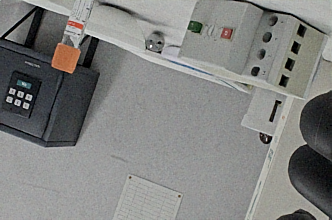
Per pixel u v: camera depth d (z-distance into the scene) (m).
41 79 1.902
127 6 0.619
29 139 1.897
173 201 2.059
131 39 0.640
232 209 2.018
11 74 1.925
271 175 0.521
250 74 0.381
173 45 0.908
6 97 1.915
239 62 0.383
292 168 0.155
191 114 2.066
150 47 0.769
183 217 2.051
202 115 2.058
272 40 0.374
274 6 0.368
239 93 2.036
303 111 0.139
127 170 2.102
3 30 2.233
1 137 2.210
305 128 0.137
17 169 2.189
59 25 2.187
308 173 0.151
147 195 2.079
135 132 2.104
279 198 0.520
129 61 2.124
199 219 2.039
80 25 0.420
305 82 0.394
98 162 2.126
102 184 2.118
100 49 2.149
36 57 1.908
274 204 0.520
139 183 2.088
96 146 2.131
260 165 2.007
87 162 2.135
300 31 0.404
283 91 0.393
